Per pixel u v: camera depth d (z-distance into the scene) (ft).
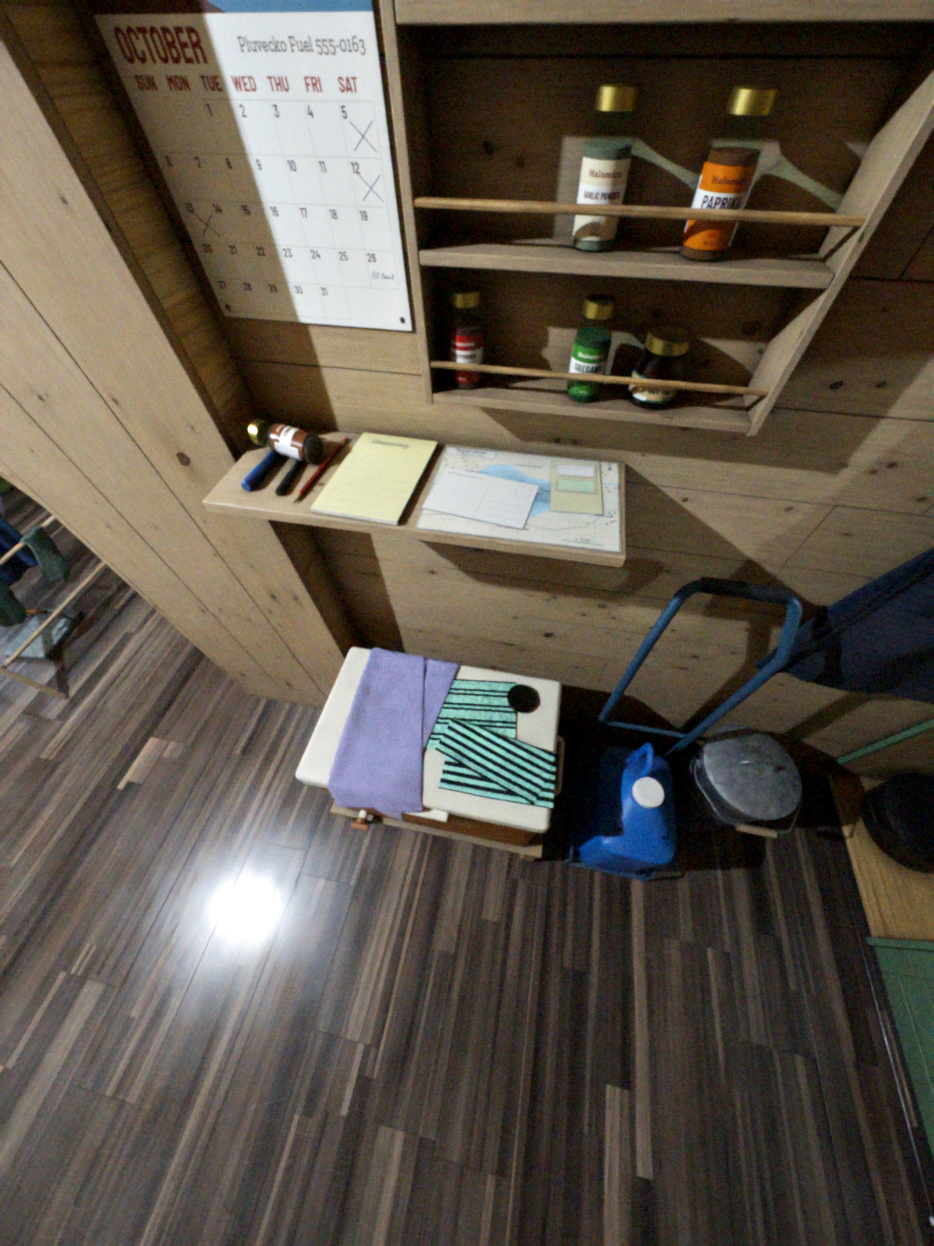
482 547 1.862
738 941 3.974
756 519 2.271
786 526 2.270
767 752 3.644
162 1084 3.443
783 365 1.486
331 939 3.991
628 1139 3.265
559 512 1.913
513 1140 3.263
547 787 2.933
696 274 1.321
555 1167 3.185
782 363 1.495
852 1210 3.065
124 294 1.627
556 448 2.155
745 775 3.519
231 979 3.825
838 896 4.179
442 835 3.858
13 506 7.678
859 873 3.984
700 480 2.147
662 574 2.735
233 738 5.134
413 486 1.990
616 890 4.213
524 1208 3.074
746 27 1.091
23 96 1.224
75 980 3.823
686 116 1.225
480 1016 3.676
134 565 3.303
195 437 2.137
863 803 4.277
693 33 1.112
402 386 2.045
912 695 3.011
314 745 3.114
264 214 1.588
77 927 4.050
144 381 1.927
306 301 1.804
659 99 1.209
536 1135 3.278
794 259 1.343
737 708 3.963
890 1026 3.627
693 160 1.290
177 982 3.814
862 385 1.681
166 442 2.202
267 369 2.106
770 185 1.301
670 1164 3.192
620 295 1.594
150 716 5.303
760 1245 2.978
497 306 1.699
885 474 1.946
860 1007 3.703
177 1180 3.154
